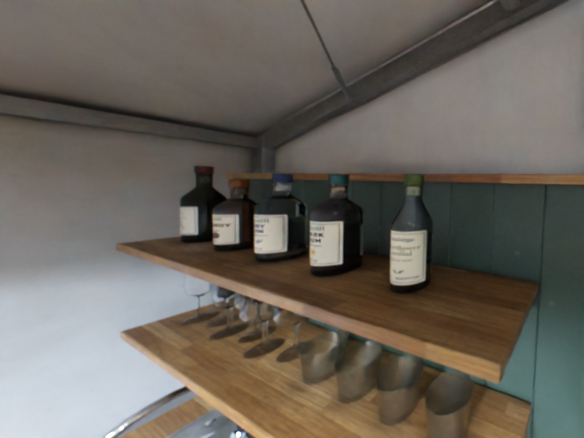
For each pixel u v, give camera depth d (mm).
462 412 379
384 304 298
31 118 504
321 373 448
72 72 465
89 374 583
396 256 324
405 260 324
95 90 518
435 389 420
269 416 363
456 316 275
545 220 382
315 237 374
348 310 281
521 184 395
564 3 485
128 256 624
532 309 395
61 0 350
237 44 480
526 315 300
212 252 494
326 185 574
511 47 531
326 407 380
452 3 493
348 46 544
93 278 580
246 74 562
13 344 501
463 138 580
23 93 489
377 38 540
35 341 521
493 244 417
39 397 530
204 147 738
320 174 562
